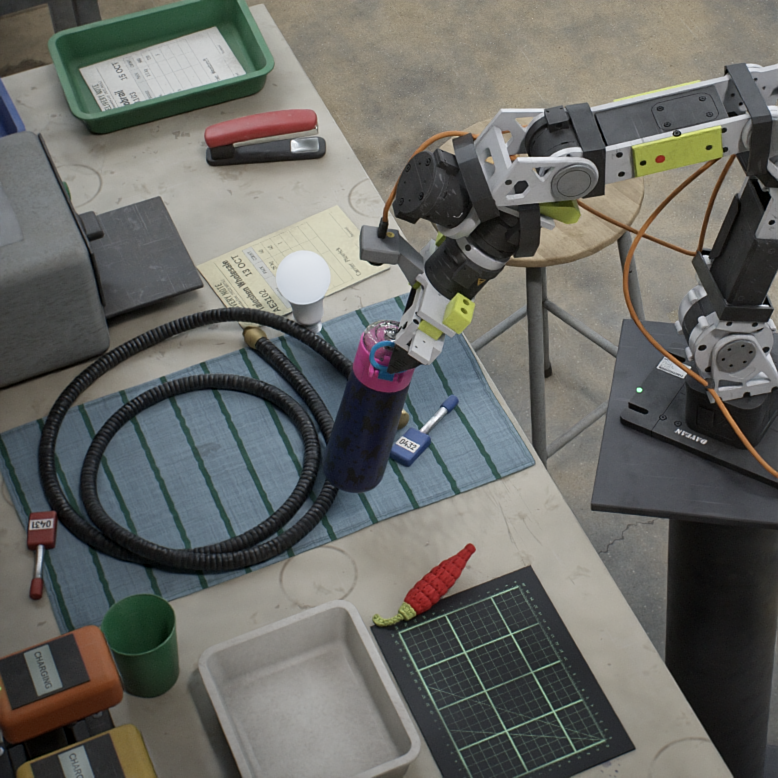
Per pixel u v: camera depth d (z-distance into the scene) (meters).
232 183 2.577
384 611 2.100
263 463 2.242
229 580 2.133
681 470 2.172
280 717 2.009
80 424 2.289
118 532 2.138
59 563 2.151
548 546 2.156
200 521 2.187
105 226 2.472
